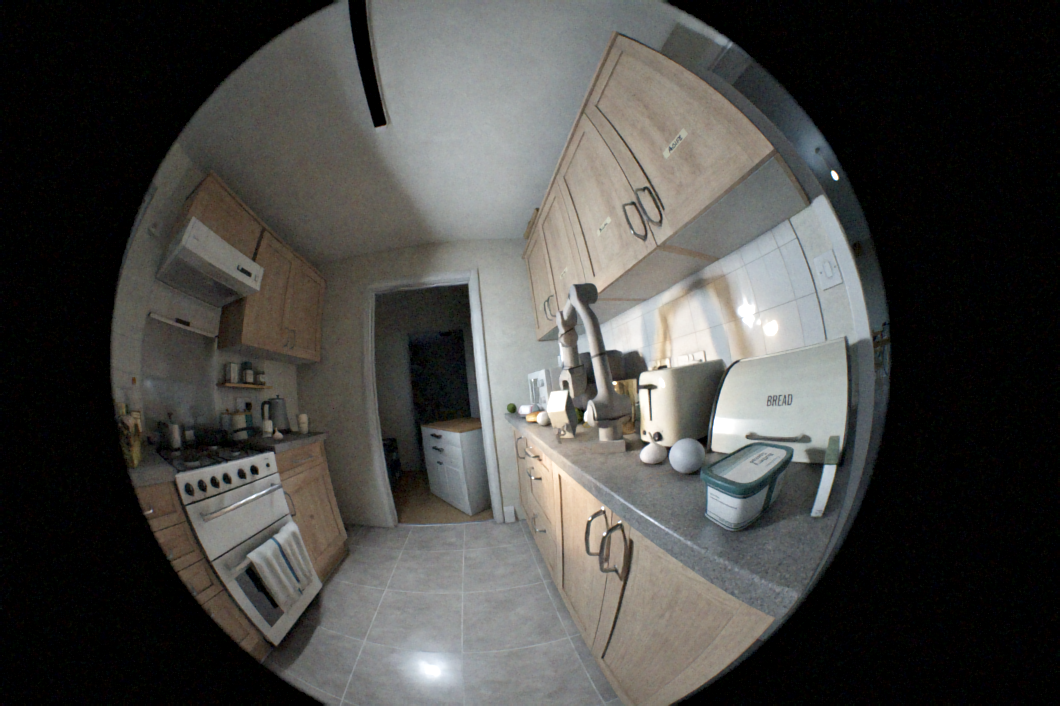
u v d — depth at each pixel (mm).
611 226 723
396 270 1854
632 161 500
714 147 229
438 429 2166
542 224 1393
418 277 1851
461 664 363
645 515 245
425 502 2100
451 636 535
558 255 1246
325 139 656
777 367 251
